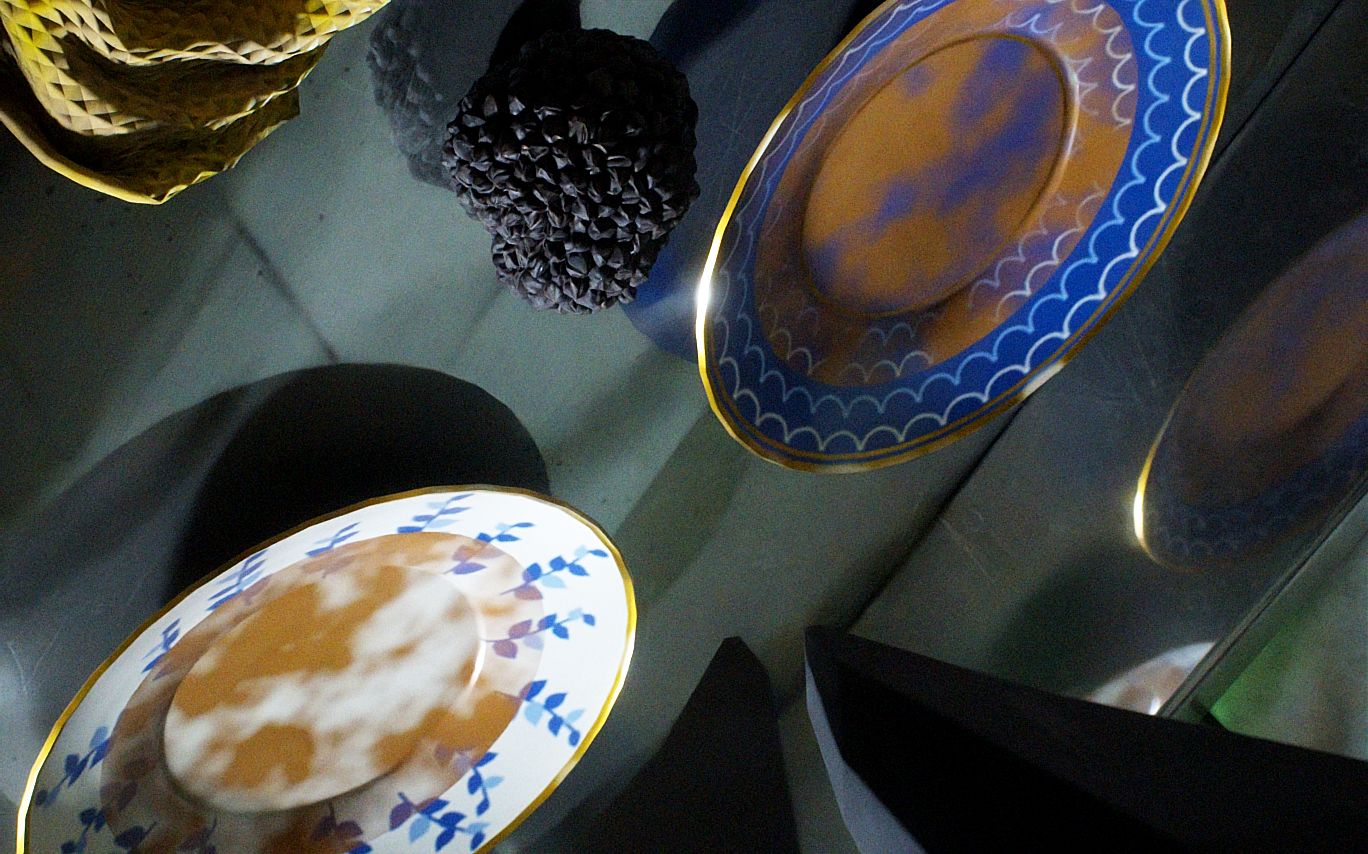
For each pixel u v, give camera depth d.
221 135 0.303
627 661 0.447
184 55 0.284
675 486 0.452
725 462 0.456
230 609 0.379
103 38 0.274
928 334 0.451
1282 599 0.458
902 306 0.444
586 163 0.323
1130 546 0.482
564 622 0.437
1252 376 0.468
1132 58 0.422
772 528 0.485
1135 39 0.418
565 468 0.425
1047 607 0.494
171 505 0.368
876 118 0.398
